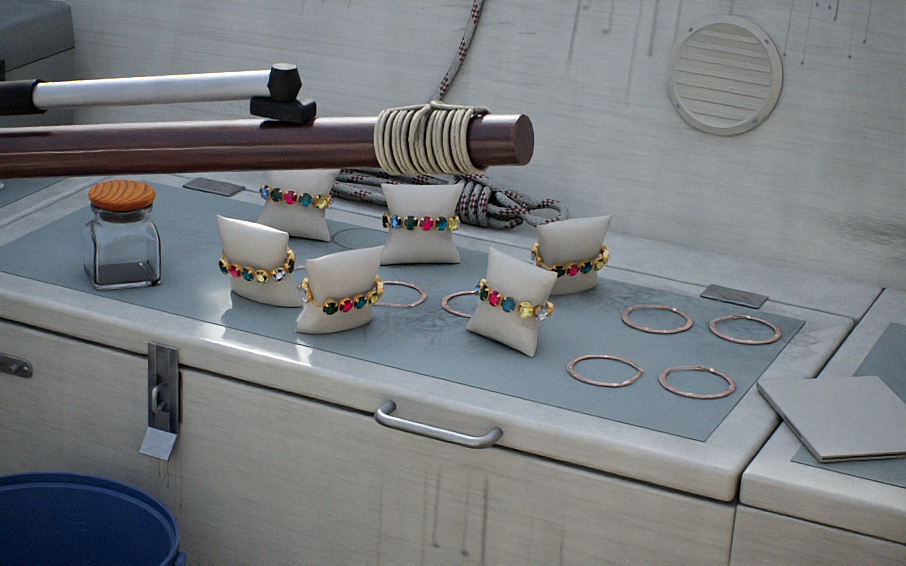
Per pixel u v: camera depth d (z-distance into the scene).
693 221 2.056
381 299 1.875
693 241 2.059
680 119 2.049
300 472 1.762
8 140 1.377
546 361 1.757
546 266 1.876
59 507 1.806
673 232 2.067
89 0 2.284
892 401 1.695
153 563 1.769
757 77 2.003
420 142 1.225
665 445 1.610
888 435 1.629
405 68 2.163
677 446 1.609
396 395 1.688
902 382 1.753
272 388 1.757
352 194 2.127
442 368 1.730
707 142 2.040
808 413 1.663
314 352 1.751
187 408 1.796
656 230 2.074
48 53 2.188
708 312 1.888
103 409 1.840
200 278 1.901
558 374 1.731
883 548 1.536
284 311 1.834
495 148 1.208
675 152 2.055
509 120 1.208
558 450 1.634
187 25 2.245
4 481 1.789
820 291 1.961
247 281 1.840
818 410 1.670
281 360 1.733
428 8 2.145
